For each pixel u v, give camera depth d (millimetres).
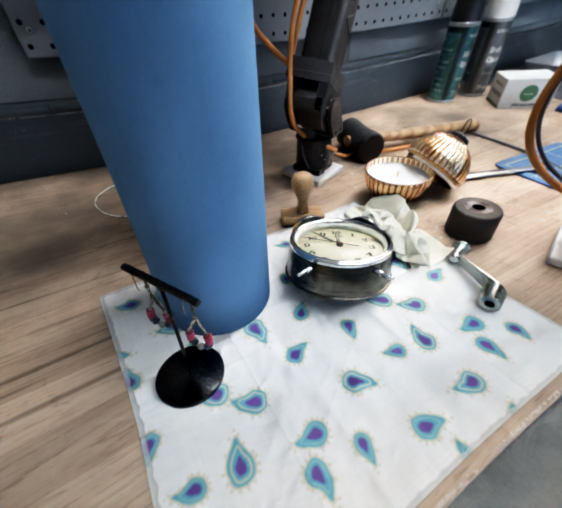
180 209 232
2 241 447
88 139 579
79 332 339
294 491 237
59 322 348
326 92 478
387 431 266
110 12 164
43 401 288
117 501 236
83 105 208
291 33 463
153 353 318
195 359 307
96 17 166
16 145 538
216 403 281
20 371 309
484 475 1058
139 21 166
